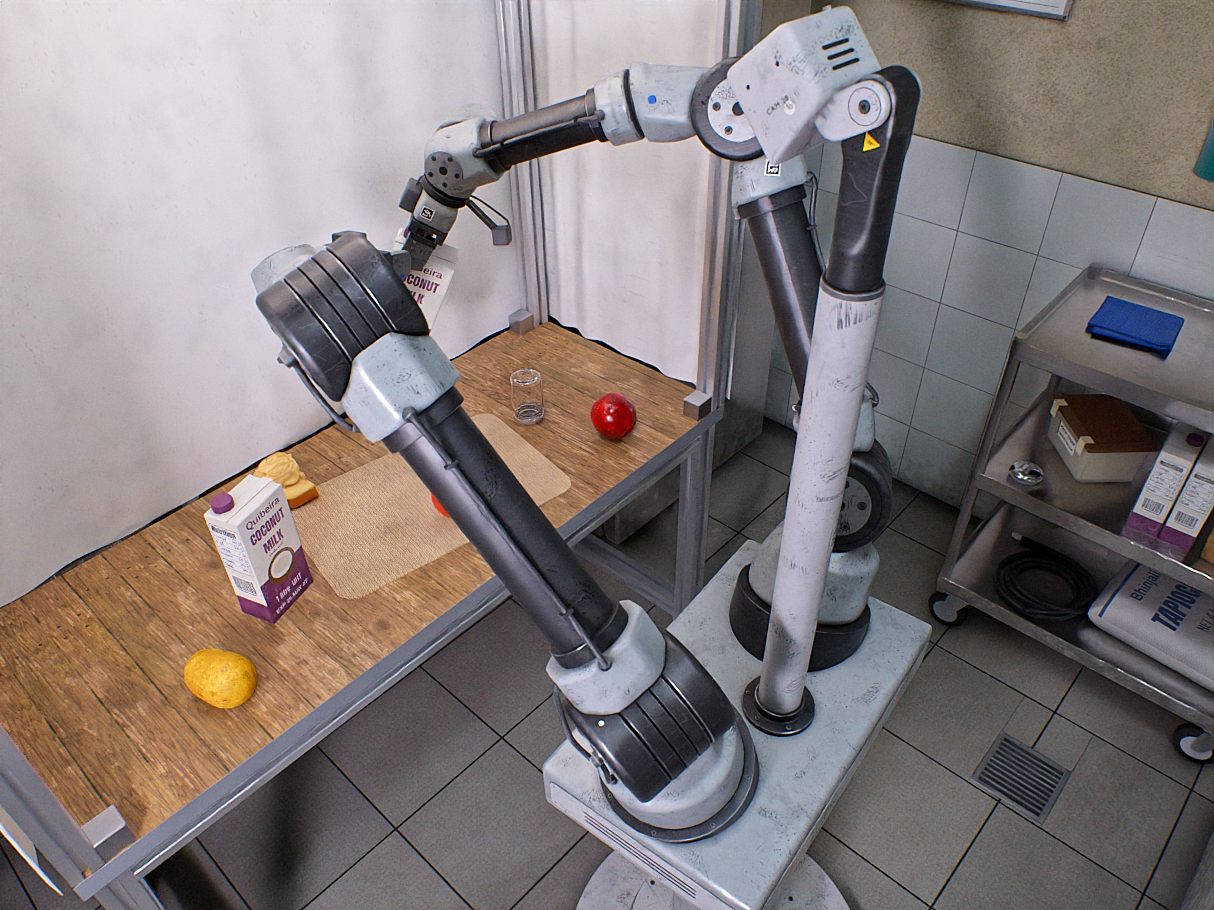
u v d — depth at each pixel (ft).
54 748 3.698
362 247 2.326
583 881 5.776
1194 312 6.024
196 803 3.534
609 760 2.646
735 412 8.549
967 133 6.727
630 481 5.046
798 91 2.077
